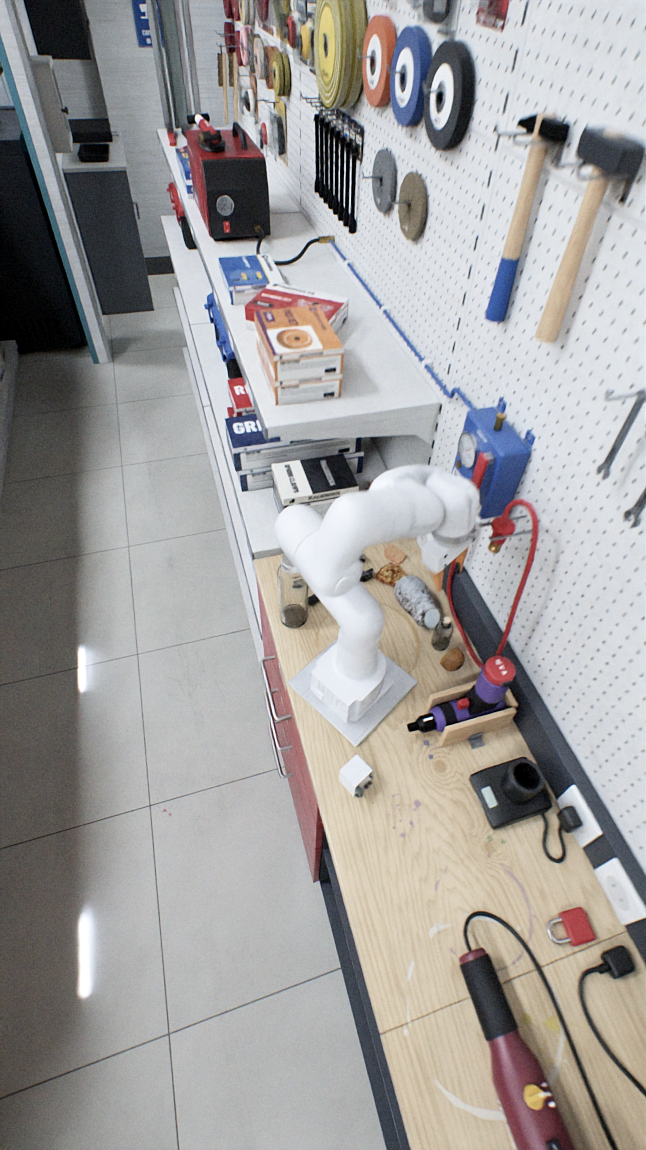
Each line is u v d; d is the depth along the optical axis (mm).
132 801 1862
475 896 941
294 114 1883
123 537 2644
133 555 2573
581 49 699
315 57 1405
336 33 1251
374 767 1078
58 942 1599
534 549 911
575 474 865
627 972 861
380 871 959
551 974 875
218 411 1831
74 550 2577
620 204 688
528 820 1026
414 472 901
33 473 2913
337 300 1431
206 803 1868
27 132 2721
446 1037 819
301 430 1193
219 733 2030
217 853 1770
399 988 855
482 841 999
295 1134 1367
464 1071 796
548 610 1007
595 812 945
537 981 868
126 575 2493
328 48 1307
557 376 861
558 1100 780
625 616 819
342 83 1295
